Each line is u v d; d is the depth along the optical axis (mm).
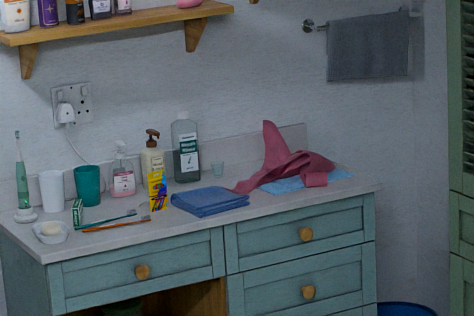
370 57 4064
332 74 4022
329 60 4005
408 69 4245
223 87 3961
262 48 3986
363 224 3800
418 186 4361
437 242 4327
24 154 3730
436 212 4297
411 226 4413
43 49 3675
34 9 3632
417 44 4200
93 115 3795
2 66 3633
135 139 3874
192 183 3864
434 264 4368
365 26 4024
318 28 3964
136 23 3616
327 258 3772
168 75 3869
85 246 3401
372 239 3826
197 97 3930
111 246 3433
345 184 3763
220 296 3675
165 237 3499
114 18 3651
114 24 3587
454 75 3310
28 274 3544
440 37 4081
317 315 3808
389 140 4283
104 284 3481
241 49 3955
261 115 4044
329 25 3981
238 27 3931
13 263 3655
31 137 3726
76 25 3585
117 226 3535
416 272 4473
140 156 3818
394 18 4067
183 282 3579
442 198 4251
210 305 3748
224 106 3979
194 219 3550
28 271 3539
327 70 4015
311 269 3757
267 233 3669
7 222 3627
